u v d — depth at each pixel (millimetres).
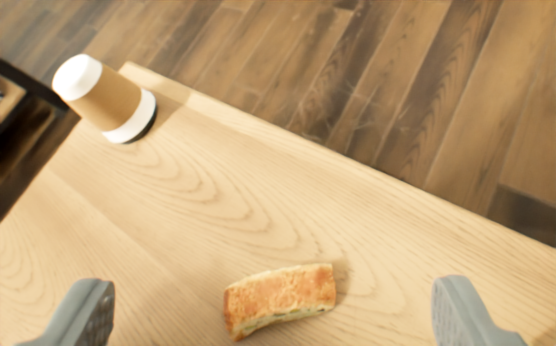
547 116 1216
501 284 325
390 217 383
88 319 125
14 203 1843
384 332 337
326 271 365
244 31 1895
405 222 376
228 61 1829
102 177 541
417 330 329
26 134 2078
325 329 353
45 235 524
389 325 338
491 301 322
